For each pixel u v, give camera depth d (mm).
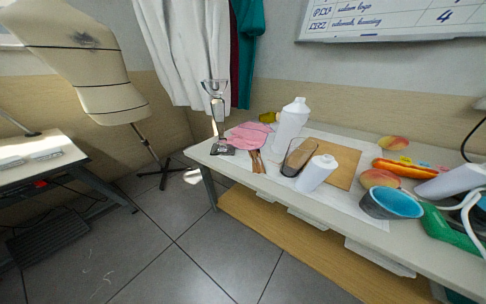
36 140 729
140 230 972
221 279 766
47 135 776
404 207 304
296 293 726
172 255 854
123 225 998
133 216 1056
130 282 749
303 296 717
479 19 391
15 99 736
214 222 1030
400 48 507
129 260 829
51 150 610
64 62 581
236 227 1002
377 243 280
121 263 816
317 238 810
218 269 802
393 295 619
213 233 965
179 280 759
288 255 866
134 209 1055
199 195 1228
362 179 384
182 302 691
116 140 1197
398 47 508
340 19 527
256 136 635
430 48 473
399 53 515
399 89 573
